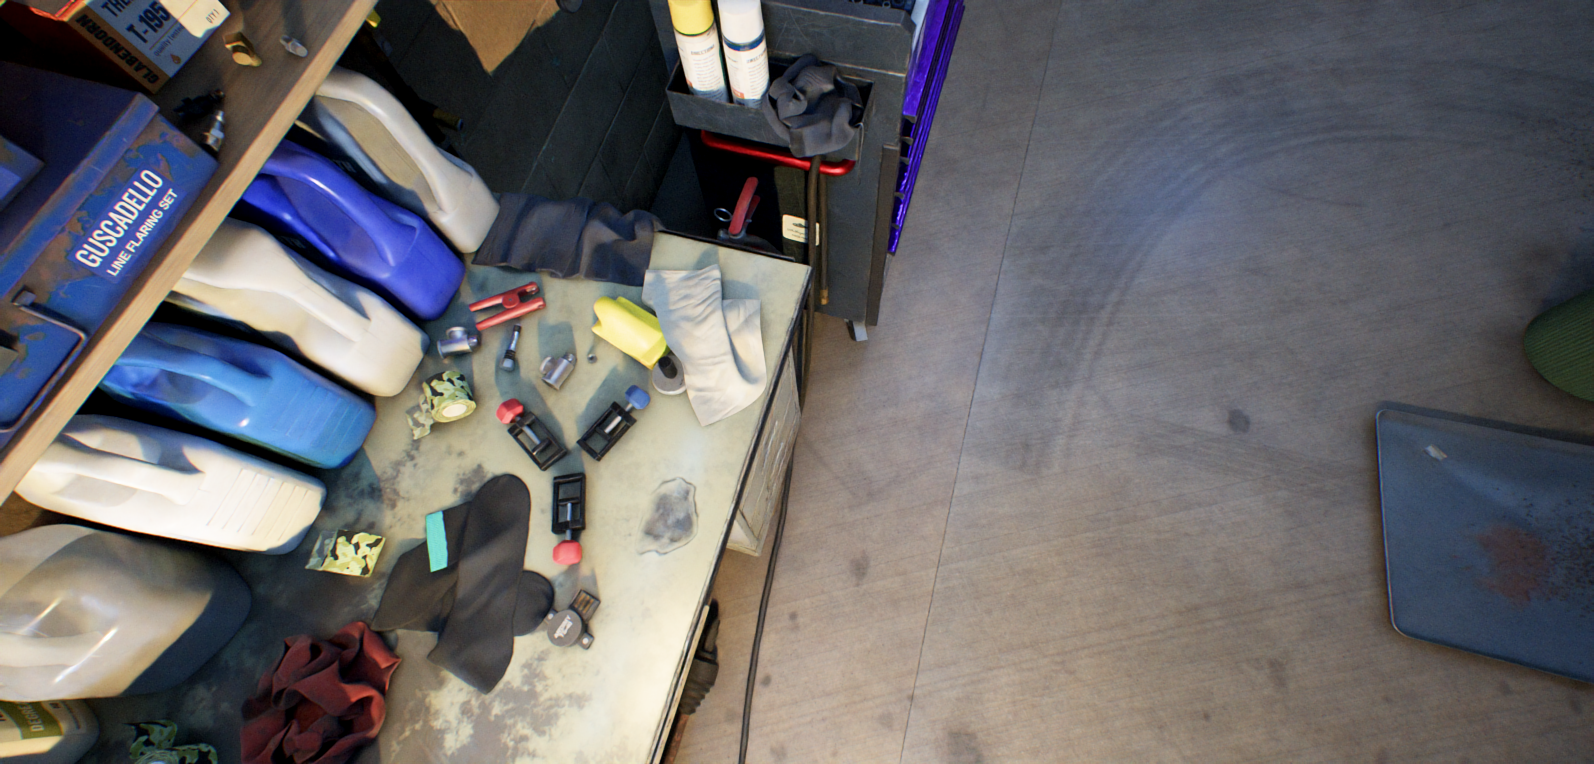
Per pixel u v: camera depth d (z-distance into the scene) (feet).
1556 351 6.221
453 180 3.406
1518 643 5.587
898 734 5.506
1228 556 5.911
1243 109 7.684
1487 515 5.950
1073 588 5.863
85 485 2.575
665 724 2.805
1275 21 8.119
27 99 2.004
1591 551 5.818
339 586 3.066
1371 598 5.749
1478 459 6.125
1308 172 7.330
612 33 6.034
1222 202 7.252
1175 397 6.469
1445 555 5.843
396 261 3.185
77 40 2.200
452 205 3.443
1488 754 5.330
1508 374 6.408
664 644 2.900
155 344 2.577
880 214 4.759
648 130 7.107
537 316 3.545
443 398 3.187
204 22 2.434
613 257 3.622
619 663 2.881
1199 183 7.357
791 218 5.137
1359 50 7.885
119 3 2.224
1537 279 6.740
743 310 3.431
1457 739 5.369
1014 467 6.285
